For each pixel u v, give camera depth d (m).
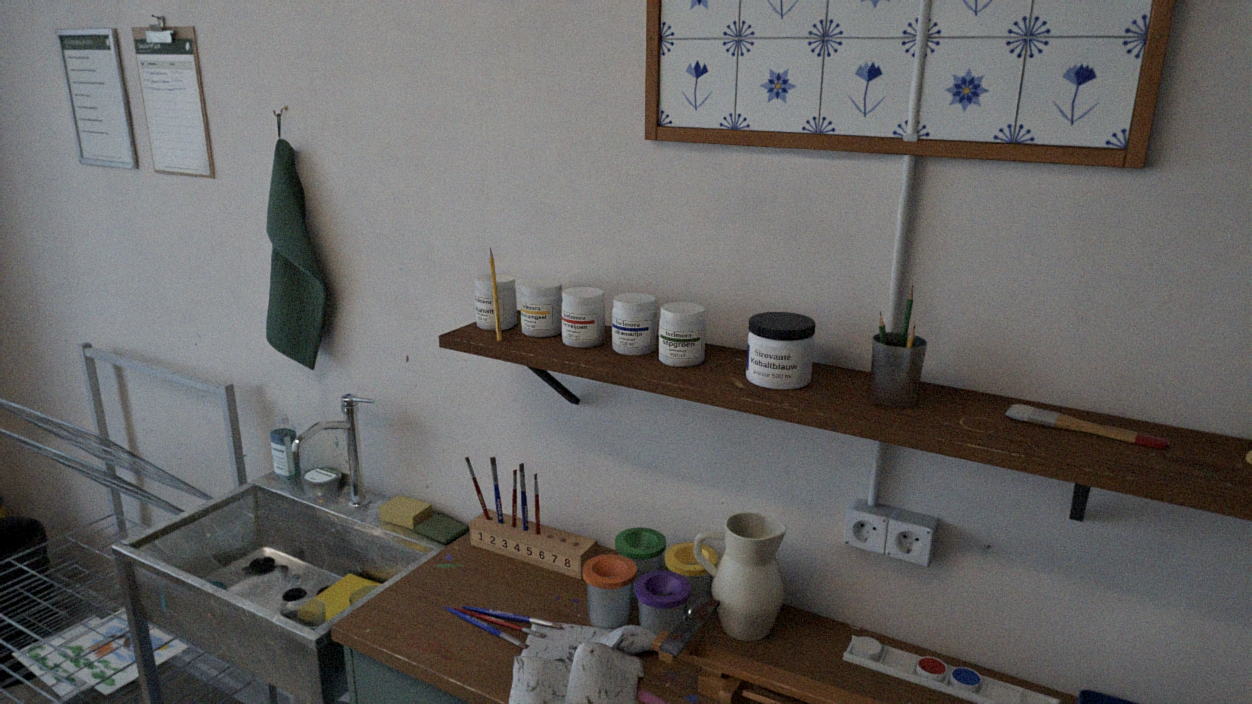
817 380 1.309
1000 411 1.198
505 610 1.509
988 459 1.087
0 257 2.618
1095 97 1.091
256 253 2.013
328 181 1.832
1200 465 1.042
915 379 1.193
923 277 1.269
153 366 2.263
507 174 1.595
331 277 1.907
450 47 1.583
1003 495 1.296
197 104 1.967
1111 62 1.072
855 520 1.382
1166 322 1.130
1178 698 1.248
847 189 1.291
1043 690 1.327
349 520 1.911
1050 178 1.152
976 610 1.365
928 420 1.166
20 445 2.888
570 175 1.527
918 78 1.184
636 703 1.291
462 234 1.687
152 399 2.404
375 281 1.841
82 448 2.424
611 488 1.669
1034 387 1.233
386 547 1.877
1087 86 1.092
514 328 1.548
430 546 1.799
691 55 1.342
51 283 2.510
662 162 1.431
